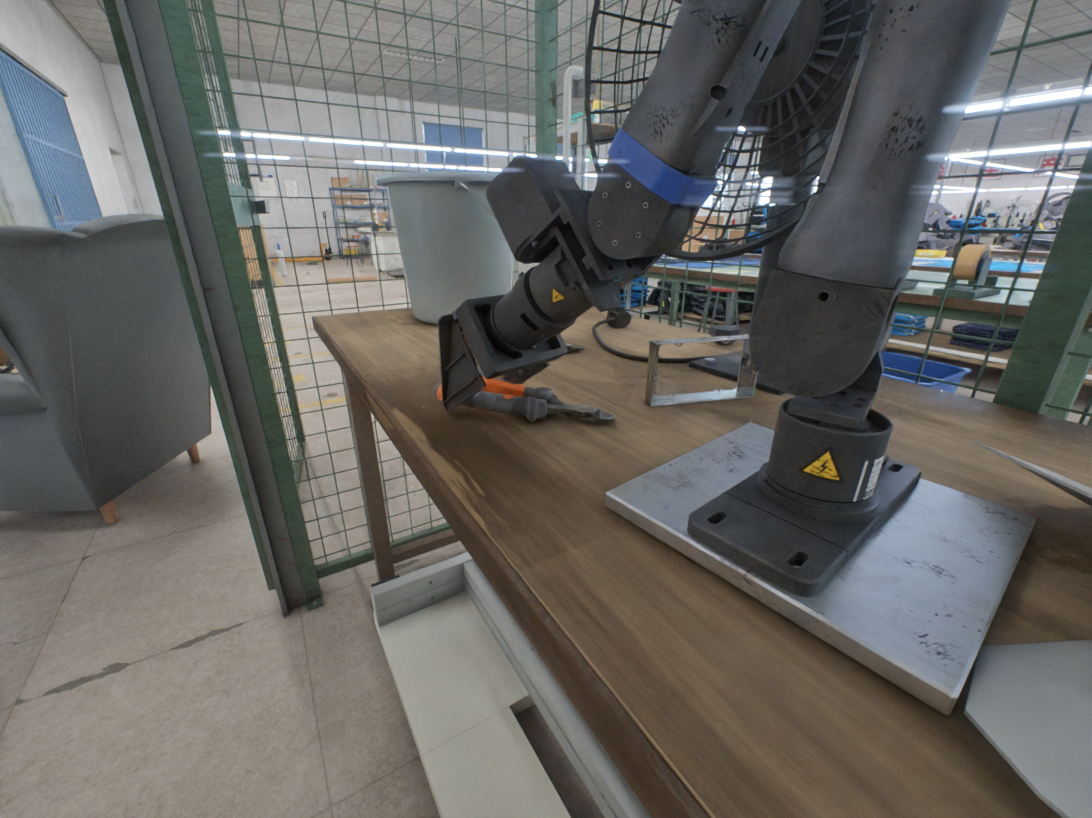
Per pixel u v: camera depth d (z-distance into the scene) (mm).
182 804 834
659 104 278
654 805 181
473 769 850
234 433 1031
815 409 270
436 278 875
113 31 803
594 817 815
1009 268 2760
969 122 15716
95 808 829
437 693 987
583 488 360
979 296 1352
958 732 188
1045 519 321
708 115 268
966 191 21727
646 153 289
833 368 259
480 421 481
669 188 292
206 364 1024
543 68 1149
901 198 222
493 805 798
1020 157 20869
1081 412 497
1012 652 215
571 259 360
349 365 670
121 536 1546
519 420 483
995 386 2919
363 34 8200
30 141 5105
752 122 514
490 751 879
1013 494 351
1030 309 503
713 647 226
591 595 257
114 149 9217
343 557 1313
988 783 171
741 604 251
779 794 168
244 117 11008
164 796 846
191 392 1883
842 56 411
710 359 647
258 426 1070
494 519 322
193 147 864
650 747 183
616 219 325
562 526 315
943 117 207
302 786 860
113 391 1492
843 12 420
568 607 249
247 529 1579
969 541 277
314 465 1993
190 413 1899
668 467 361
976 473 380
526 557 286
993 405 517
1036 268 2758
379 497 1153
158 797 844
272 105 11205
